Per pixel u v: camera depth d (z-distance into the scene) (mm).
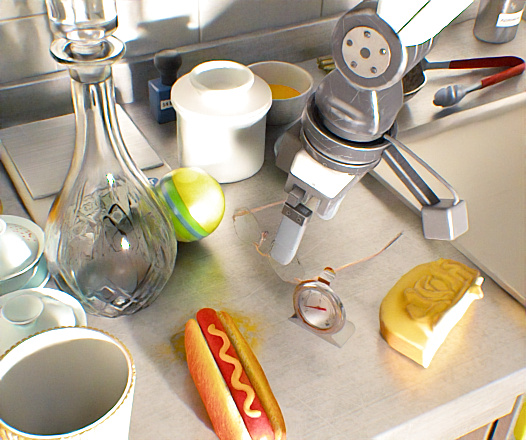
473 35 1255
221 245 838
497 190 926
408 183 543
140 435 648
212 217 792
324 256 830
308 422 663
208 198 786
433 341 703
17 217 790
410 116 1059
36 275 782
